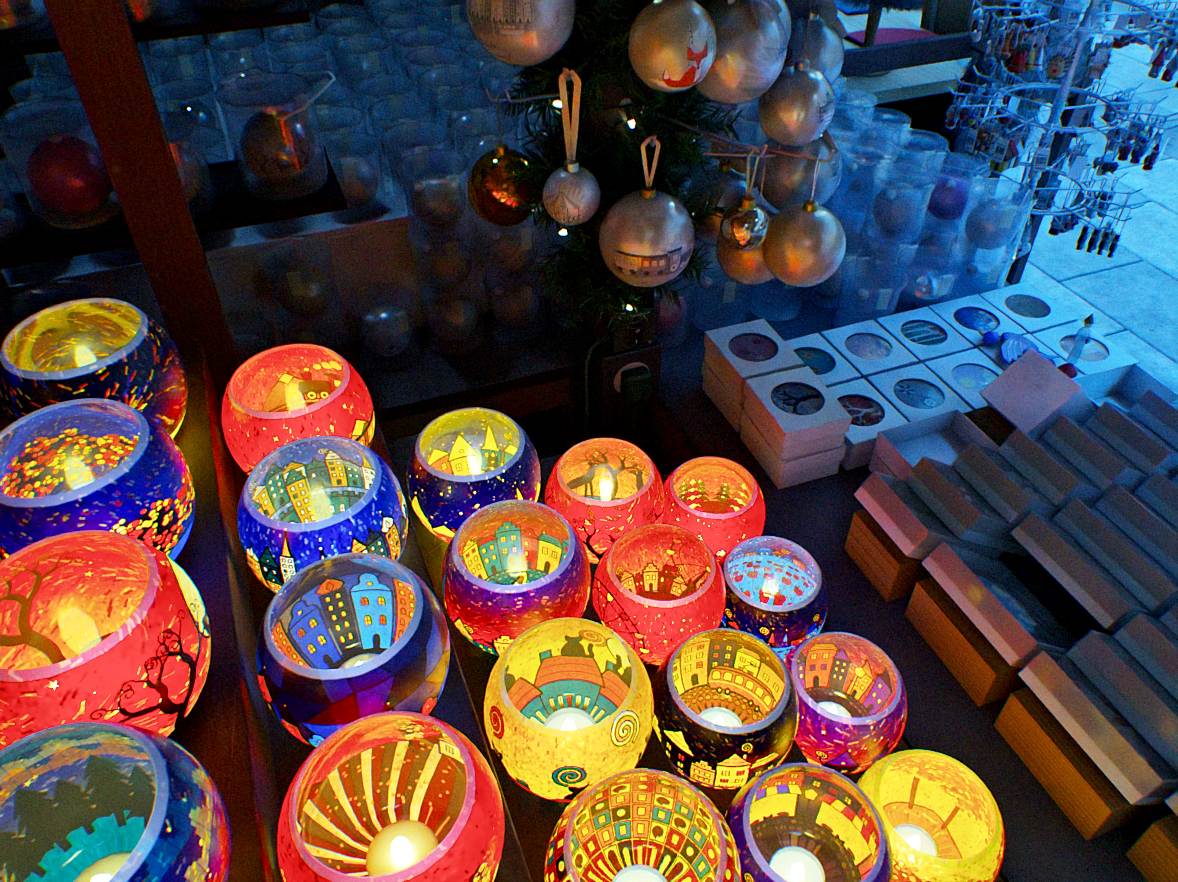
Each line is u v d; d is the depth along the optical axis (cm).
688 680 71.9
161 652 41.7
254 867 41.6
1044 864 73.6
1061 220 170.6
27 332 59.4
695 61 77.5
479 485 69.1
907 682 86.4
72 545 45.9
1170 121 409.5
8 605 45.6
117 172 87.7
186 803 35.4
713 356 113.8
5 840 38.9
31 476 54.2
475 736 54.6
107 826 41.8
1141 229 335.3
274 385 72.0
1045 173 257.3
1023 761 80.2
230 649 50.6
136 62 82.5
